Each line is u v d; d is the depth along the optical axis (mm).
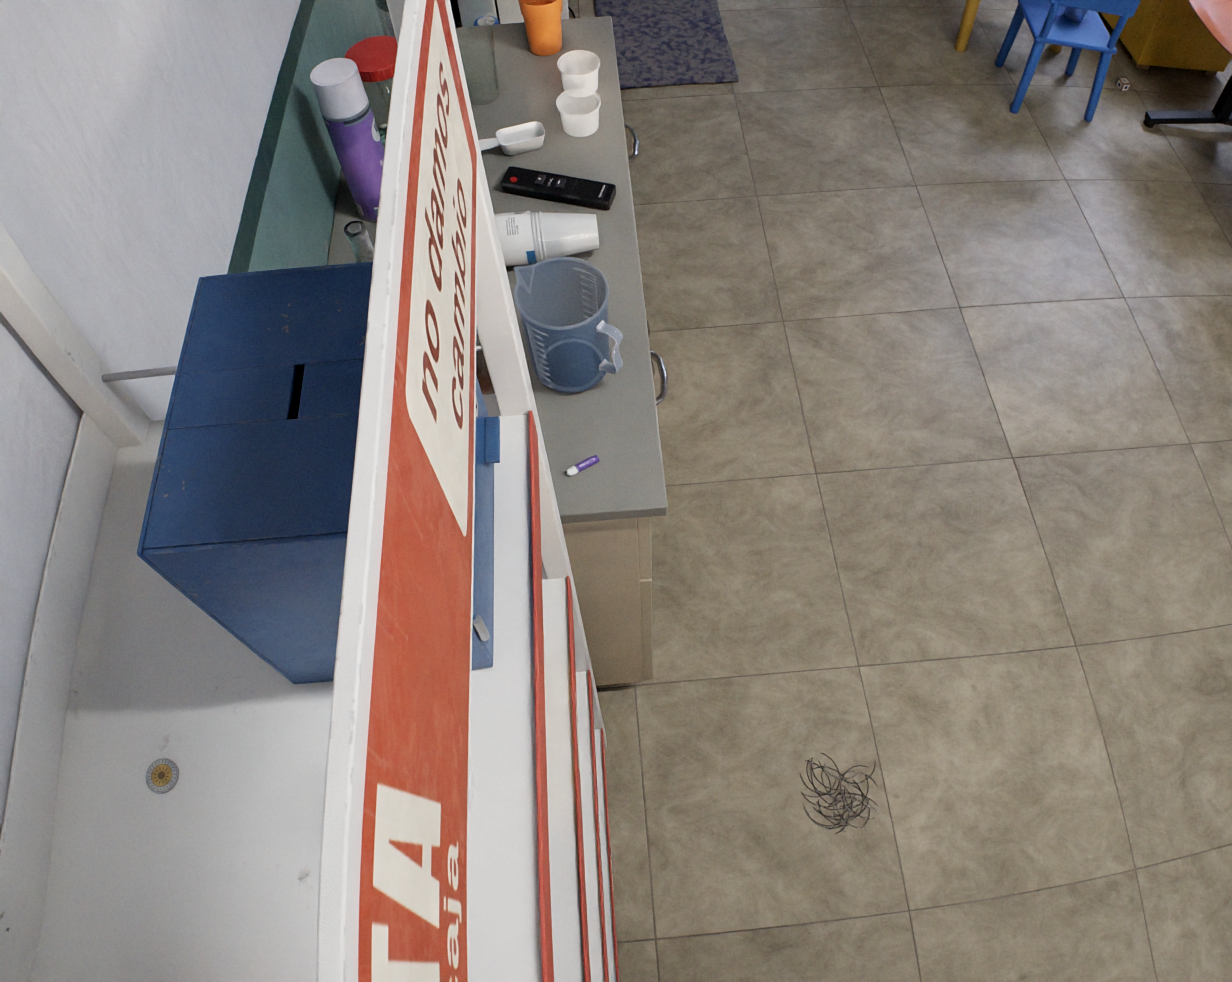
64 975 463
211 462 405
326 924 164
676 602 1817
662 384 1207
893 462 1981
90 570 597
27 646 523
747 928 1510
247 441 411
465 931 270
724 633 1781
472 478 354
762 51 2753
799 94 2641
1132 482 1945
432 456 280
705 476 1970
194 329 446
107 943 473
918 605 1807
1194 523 1890
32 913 470
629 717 1699
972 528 1894
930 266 2279
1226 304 2215
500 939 481
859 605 1808
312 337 442
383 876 192
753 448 2006
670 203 2411
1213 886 1500
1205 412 2039
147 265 726
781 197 2416
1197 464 1967
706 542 1886
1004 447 1996
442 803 256
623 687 1729
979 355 2130
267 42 1028
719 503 1934
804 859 1566
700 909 1527
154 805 517
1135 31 2683
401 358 249
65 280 596
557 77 1432
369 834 185
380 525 215
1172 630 1766
